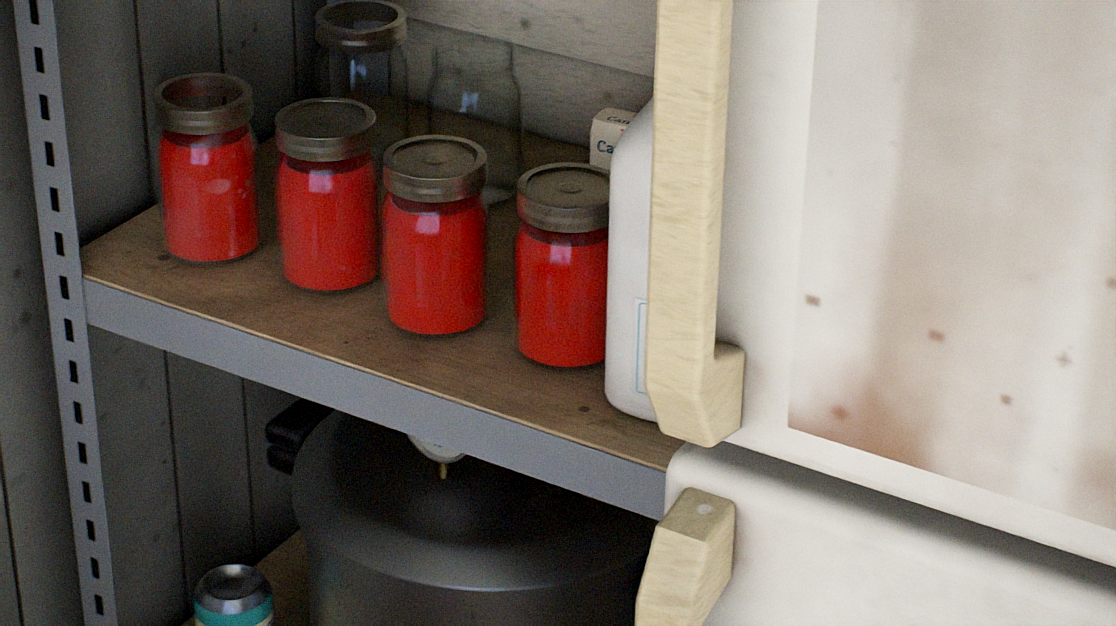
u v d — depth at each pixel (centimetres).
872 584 105.6
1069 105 90.0
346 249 167.0
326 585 181.0
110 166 179.6
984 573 102.2
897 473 102.1
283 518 216.3
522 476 177.6
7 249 171.6
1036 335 95.3
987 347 96.8
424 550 172.7
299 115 166.3
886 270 97.8
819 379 102.2
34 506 182.7
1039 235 93.2
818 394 102.5
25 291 174.7
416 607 174.2
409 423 159.3
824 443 103.5
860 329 99.8
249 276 171.3
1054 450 97.2
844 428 102.5
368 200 166.6
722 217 101.2
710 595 107.7
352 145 163.4
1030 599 101.3
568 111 192.8
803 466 108.4
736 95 98.0
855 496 106.2
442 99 199.3
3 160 168.6
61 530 186.6
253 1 190.3
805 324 101.3
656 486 149.7
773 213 99.6
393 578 172.6
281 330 164.2
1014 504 99.5
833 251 98.8
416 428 159.1
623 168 145.7
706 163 94.5
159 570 200.5
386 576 172.8
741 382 103.9
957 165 93.8
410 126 195.6
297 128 164.3
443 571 171.8
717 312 103.6
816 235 98.9
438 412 157.3
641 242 147.0
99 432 187.6
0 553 180.5
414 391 157.7
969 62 91.5
